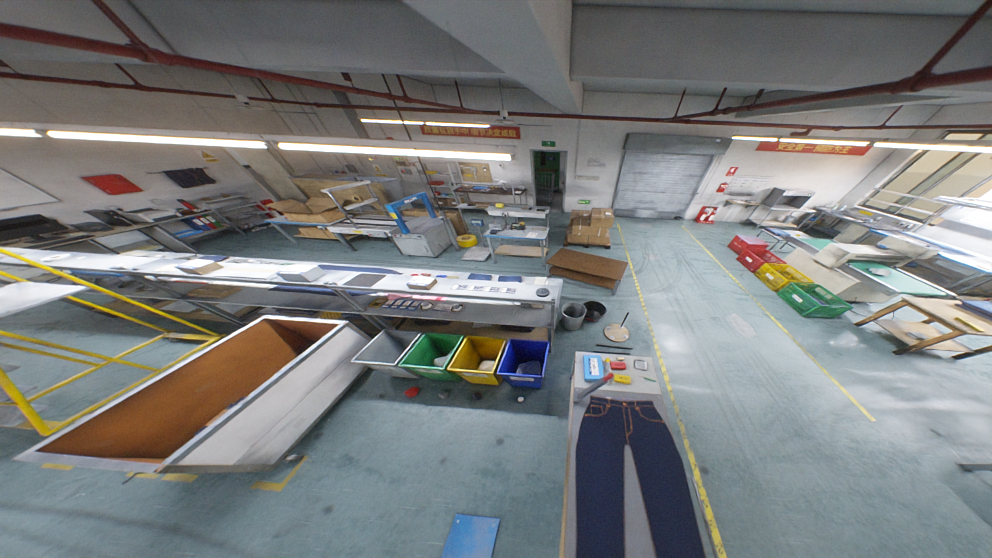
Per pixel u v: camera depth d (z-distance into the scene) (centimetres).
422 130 519.6
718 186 571.4
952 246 388.8
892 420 199.4
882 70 155.8
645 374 158.8
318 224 381.0
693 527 97.3
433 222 408.1
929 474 167.6
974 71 81.8
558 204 731.7
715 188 575.9
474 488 151.4
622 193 598.2
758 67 159.1
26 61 283.0
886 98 227.0
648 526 97.2
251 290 218.3
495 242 473.6
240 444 129.7
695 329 283.6
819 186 553.5
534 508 144.5
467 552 128.0
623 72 166.2
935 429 194.5
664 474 112.0
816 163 514.9
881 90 107.7
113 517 134.4
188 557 123.4
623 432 126.9
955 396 221.0
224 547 126.7
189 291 213.5
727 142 472.3
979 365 253.8
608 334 268.7
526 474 158.5
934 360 257.2
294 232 476.3
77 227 310.7
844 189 554.6
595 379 150.5
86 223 314.8
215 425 119.4
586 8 144.3
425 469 158.7
